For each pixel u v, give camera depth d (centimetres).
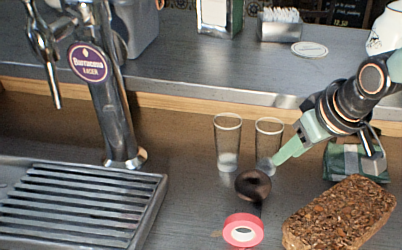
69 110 96.8
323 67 84.7
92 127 91.9
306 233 63.2
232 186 79.6
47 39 50.0
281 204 76.6
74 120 93.6
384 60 36.0
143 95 98.3
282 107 76.2
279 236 70.2
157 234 68.5
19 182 72.0
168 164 83.5
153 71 77.4
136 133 91.4
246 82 76.7
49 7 100.8
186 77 76.5
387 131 97.7
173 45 87.9
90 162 82.1
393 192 81.8
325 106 43.2
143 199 70.3
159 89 76.4
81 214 70.0
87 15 58.4
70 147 85.5
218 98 76.4
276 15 90.8
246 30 98.4
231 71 79.9
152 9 84.4
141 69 77.7
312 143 47.0
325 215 66.6
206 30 93.0
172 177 80.4
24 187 70.4
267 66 83.0
